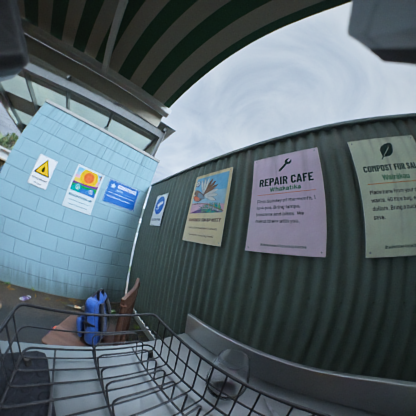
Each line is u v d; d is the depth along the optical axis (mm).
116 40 409
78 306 977
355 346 246
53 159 1059
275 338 483
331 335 347
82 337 386
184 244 1143
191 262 1017
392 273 278
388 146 372
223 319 695
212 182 1150
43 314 531
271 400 115
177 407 88
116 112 1731
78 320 397
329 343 333
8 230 563
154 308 1137
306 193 640
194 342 333
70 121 1165
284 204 704
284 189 729
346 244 464
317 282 483
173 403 95
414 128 253
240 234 832
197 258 1013
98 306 485
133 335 1011
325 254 496
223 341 291
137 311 1351
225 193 1013
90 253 1416
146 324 1150
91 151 1470
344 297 387
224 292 771
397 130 337
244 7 308
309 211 605
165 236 1399
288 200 695
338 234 490
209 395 136
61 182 1170
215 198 1063
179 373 189
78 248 1300
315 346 360
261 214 776
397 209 316
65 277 1087
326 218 554
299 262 578
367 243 385
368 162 448
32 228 837
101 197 1600
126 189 1882
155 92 859
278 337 482
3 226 511
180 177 1594
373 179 421
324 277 476
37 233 886
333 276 449
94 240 1483
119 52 497
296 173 707
